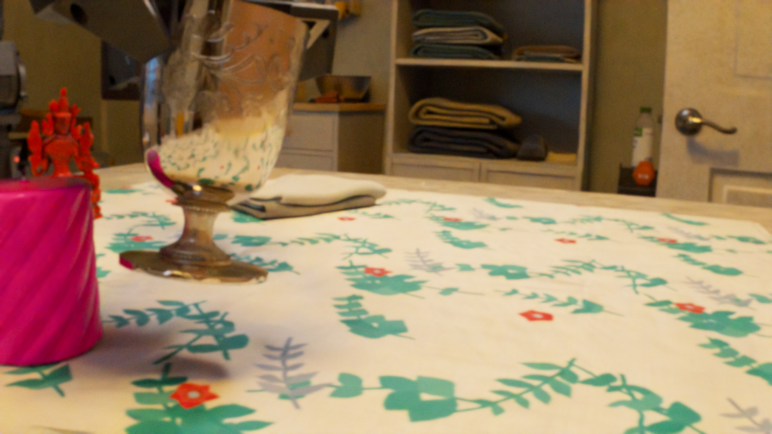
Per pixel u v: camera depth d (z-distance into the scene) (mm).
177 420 260
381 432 263
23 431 236
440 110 2253
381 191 800
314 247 580
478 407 288
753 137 1336
